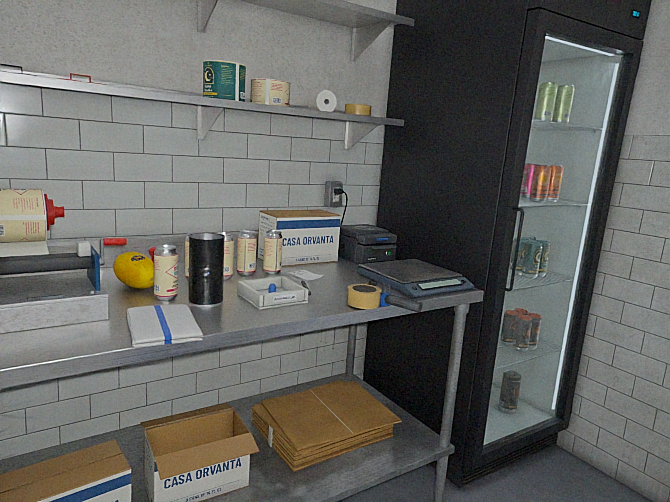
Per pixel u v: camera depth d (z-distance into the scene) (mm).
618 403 2219
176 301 1460
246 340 1298
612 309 2210
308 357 2415
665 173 2008
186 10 1773
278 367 2329
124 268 1508
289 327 1365
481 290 1808
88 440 1836
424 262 1992
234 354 2182
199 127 1881
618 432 2228
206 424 1691
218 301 1448
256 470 1728
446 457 1950
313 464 1774
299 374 2407
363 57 2219
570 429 2414
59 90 1616
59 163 1658
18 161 1597
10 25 1516
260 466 1749
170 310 1322
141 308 1323
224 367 2168
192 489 1543
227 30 1865
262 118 2015
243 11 1883
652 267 2067
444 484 1983
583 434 2362
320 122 2168
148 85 1755
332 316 1441
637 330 2131
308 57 2071
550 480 2210
